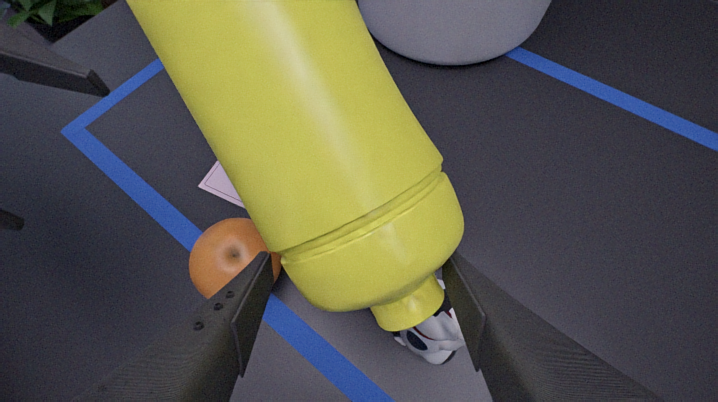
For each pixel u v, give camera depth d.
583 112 0.374
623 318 0.285
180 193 0.365
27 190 0.380
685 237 0.310
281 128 0.100
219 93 0.102
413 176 0.109
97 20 0.498
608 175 0.341
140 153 0.391
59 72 0.151
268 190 0.108
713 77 0.382
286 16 0.097
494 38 0.372
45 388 0.292
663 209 0.322
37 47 0.150
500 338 0.090
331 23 0.102
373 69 0.110
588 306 0.291
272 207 0.109
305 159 0.101
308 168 0.102
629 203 0.327
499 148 0.362
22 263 0.343
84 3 1.196
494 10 0.337
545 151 0.357
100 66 0.457
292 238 0.110
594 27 0.426
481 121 0.378
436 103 0.393
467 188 0.345
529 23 0.377
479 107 0.386
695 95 0.374
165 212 0.356
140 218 0.356
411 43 0.389
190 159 0.383
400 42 0.397
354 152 0.102
